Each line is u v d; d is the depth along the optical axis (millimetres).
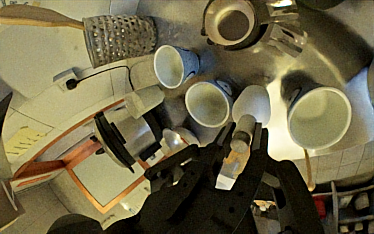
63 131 382
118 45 153
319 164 480
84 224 53
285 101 114
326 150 75
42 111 175
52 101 204
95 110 537
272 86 120
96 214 839
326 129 56
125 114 383
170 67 209
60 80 172
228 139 86
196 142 279
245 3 53
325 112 62
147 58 279
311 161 558
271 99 130
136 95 263
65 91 220
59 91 211
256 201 817
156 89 311
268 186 813
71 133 1036
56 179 659
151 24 176
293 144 128
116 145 321
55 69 144
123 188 1164
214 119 182
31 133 148
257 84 135
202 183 56
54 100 211
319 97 67
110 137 314
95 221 73
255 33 67
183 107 294
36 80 97
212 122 177
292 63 82
